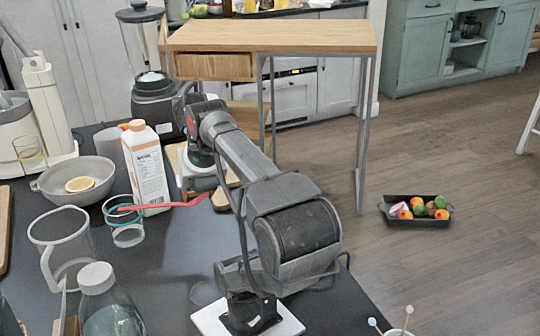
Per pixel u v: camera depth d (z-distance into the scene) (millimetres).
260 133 2382
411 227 2471
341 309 848
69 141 1337
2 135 1217
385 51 3924
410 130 3463
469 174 2908
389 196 2643
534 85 4162
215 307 847
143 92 1377
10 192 1197
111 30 2661
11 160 1254
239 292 735
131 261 978
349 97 3580
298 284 521
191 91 3040
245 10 3041
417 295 2057
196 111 657
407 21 3600
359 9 3225
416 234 2420
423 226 2469
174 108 761
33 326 836
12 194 1216
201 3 3128
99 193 1117
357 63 3444
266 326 802
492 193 2721
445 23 3768
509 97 3944
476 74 4256
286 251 463
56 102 1268
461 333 1875
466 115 3660
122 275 942
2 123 1200
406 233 2429
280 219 473
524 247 2308
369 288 2102
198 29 2407
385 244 2359
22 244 1037
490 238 2374
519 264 2205
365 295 876
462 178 2871
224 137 609
